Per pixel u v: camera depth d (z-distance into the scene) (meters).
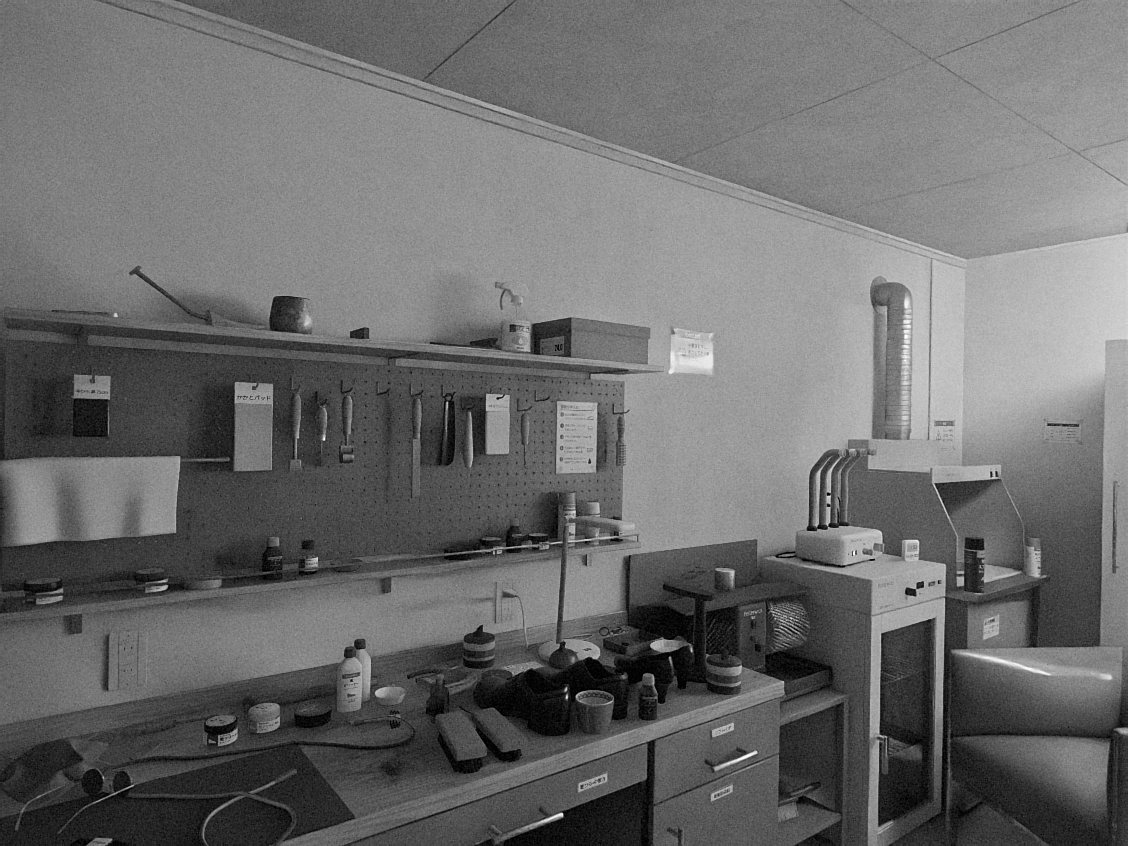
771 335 2.845
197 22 1.596
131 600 1.443
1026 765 2.202
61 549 1.452
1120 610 2.721
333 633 1.808
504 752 1.392
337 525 1.789
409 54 1.786
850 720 2.466
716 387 2.655
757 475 2.801
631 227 2.396
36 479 1.369
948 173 2.538
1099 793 2.009
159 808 1.191
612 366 2.081
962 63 1.778
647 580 2.424
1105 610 2.759
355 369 1.813
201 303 1.621
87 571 1.479
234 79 1.658
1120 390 2.733
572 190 2.247
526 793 1.383
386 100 1.879
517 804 1.371
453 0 1.554
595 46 1.732
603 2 1.551
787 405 2.911
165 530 1.500
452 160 1.996
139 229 1.548
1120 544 2.725
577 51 1.756
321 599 1.790
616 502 2.338
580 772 1.462
